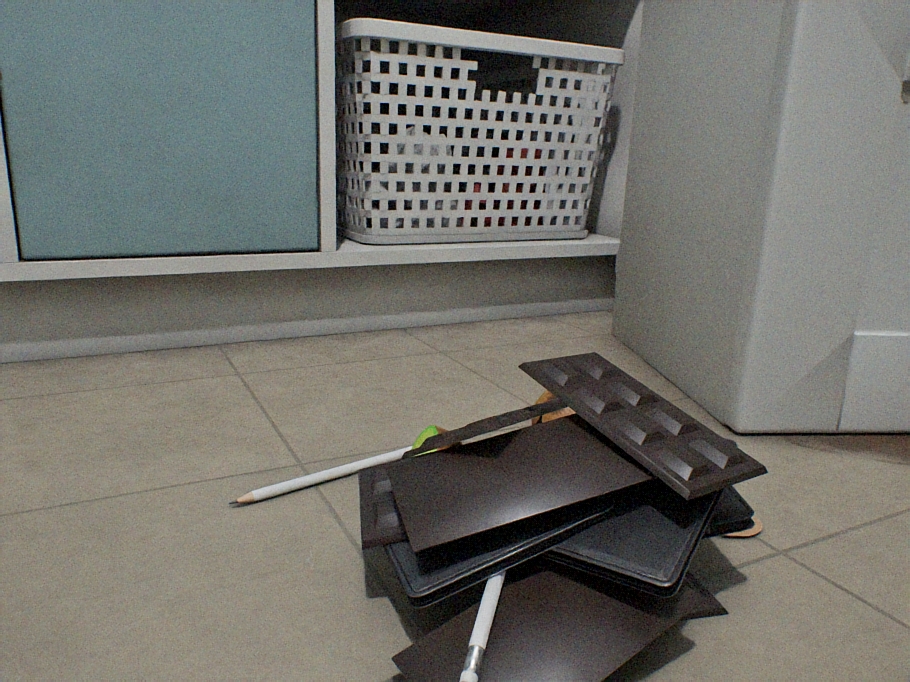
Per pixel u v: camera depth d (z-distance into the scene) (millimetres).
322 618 348
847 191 547
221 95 723
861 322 584
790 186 542
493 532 343
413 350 819
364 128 838
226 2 704
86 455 518
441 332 905
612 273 1058
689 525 334
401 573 332
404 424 598
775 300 566
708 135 655
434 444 379
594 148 988
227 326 814
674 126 732
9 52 634
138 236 721
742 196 591
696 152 680
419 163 876
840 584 391
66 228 690
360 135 848
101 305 748
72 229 692
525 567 373
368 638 335
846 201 549
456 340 869
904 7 513
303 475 499
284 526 431
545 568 345
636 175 842
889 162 550
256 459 521
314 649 326
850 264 563
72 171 680
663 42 764
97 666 311
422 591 320
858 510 476
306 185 786
